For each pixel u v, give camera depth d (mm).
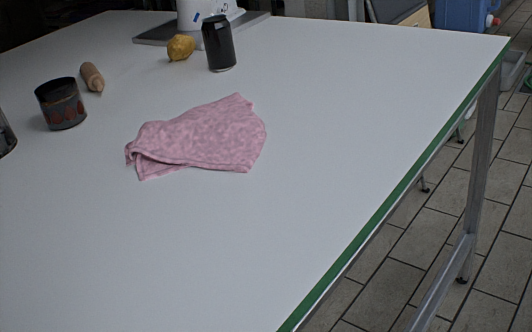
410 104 777
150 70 1125
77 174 744
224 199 626
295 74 960
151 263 539
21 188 734
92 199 674
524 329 1212
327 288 531
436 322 1287
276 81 943
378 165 640
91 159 780
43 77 1235
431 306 1080
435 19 2230
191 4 1272
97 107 976
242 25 1284
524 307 1272
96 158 780
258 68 1021
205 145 725
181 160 708
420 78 860
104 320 473
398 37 1070
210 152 714
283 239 542
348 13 1534
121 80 1098
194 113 787
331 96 846
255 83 950
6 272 559
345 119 765
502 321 1248
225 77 1004
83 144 835
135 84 1058
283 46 1124
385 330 1294
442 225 1621
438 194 1769
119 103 975
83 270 544
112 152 790
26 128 946
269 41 1174
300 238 539
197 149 723
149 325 460
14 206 690
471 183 1189
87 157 789
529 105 2242
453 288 1379
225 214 598
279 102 857
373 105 793
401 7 1676
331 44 1088
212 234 568
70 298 506
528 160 1860
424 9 1747
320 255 510
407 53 976
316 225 554
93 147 818
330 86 885
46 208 671
